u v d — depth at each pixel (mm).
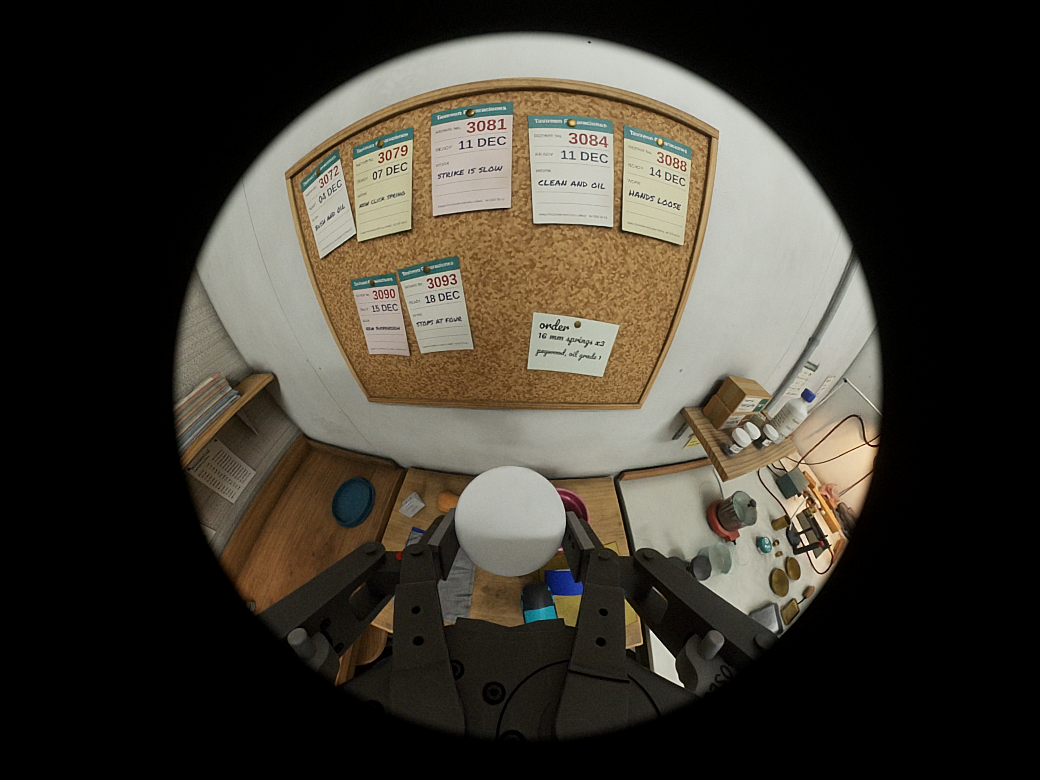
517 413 360
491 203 140
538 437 410
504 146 101
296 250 136
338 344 239
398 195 122
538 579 319
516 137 95
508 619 242
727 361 263
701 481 490
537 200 139
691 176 95
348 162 80
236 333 193
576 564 63
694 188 104
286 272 152
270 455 346
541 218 151
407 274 186
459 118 76
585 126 83
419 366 278
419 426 401
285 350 253
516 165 116
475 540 73
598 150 99
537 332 241
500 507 86
